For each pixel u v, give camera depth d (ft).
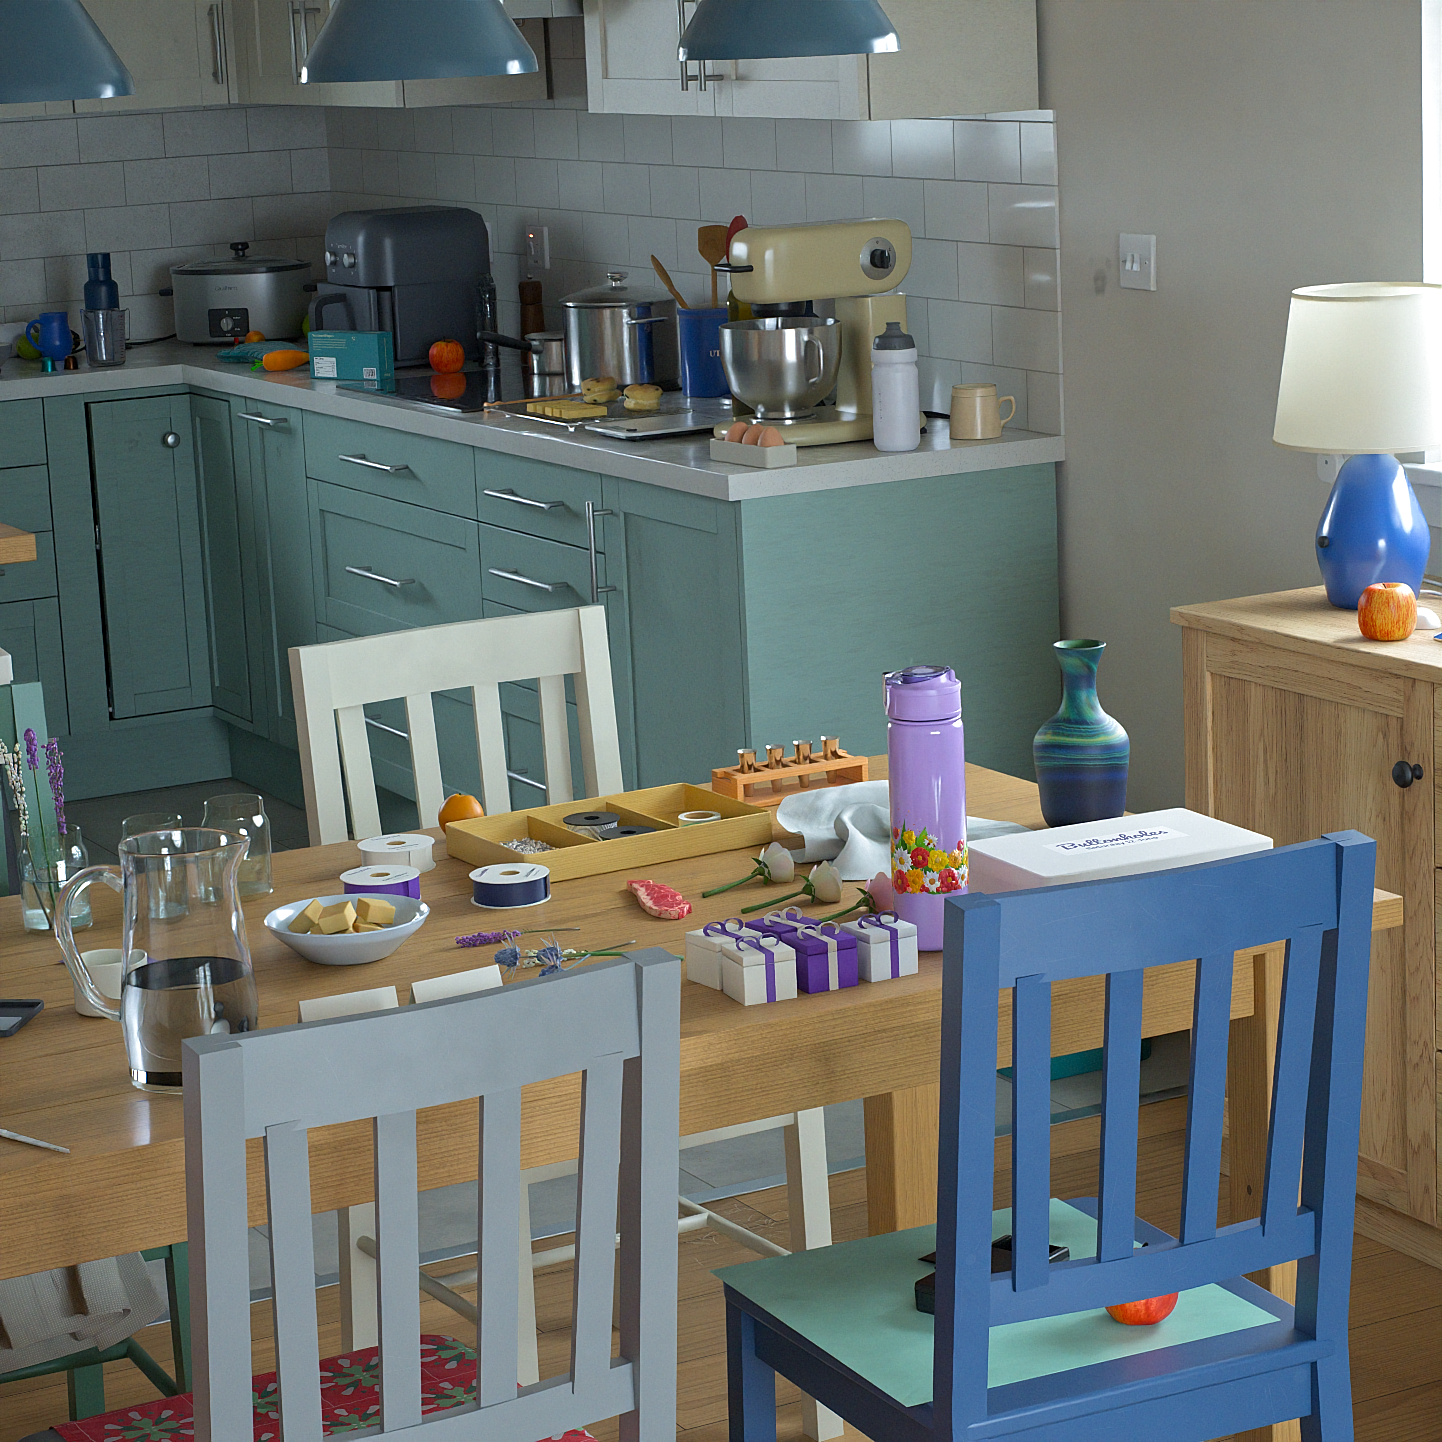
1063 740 12.764
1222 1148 16.728
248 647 25.016
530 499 20.434
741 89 19.647
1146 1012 11.702
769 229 19.359
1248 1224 10.550
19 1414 14.549
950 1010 9.905
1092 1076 18.293
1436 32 16.502
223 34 25.936
